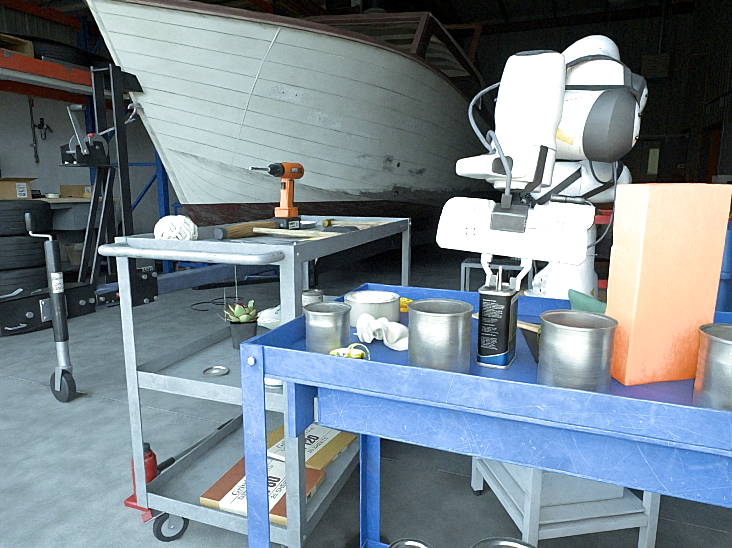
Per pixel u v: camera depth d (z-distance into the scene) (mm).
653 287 599
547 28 15594
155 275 2775
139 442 1326
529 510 1250
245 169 3105
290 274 1087
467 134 5030
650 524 1324
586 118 668
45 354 2968
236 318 1562
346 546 1395
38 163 5277
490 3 14702
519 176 634
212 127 2891
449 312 695
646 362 620
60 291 2214
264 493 687
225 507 1336
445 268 6105
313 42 2908
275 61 2878
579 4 14762
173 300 4368
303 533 1210
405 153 4023
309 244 1154
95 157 2402
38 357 2916
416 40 3776
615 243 627
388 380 591
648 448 535
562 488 1336
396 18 4012
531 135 634
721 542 1415
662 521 1503
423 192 4532
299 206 3547
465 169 646
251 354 657
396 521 1500
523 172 633
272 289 4842
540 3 14690
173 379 1254
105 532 1449
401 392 588
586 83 828
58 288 2205
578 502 1353
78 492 1637
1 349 3055
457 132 4717
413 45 3746
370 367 598
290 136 3181
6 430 2048
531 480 1236
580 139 681
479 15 15738
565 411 520
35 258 3360
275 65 2892
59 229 5055
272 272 5789
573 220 645
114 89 2451
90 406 2272
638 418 494
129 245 1233
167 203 5393
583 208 653
